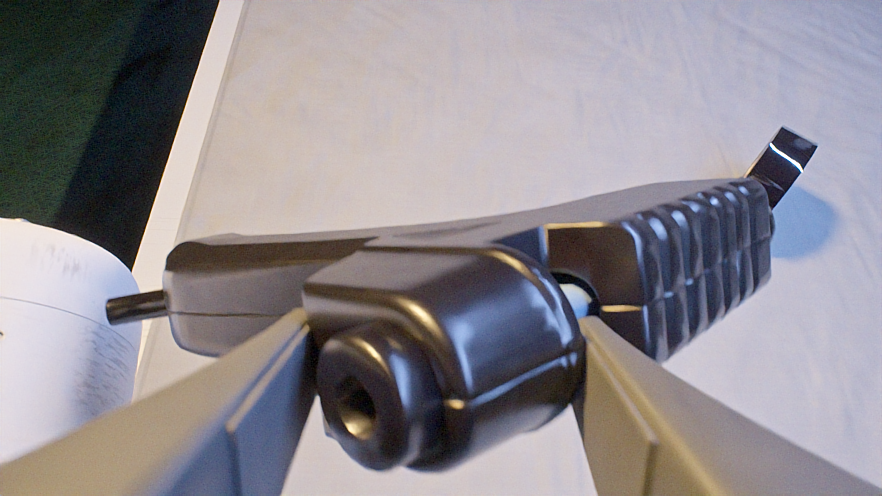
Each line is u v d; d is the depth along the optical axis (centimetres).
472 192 60.5
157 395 6.8
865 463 48.3
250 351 8.2
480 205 59.7
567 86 69.8
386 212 58.5
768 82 72.4
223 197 58.3
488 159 63.0
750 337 53.8
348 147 62.7
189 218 56.7
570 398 9.1
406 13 75.0
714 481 5.3
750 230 15.1
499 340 8.1
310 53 70.0
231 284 14.3
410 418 7.4
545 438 47.8
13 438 17.0
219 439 6.2
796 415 50.1
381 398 7.5
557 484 45.9
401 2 76.1
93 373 19.8
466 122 65.7
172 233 56.1
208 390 6.9
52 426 18.0
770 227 17.0
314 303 9.5
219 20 72.5
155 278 53.5
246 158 61.0
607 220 11.0
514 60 71.6
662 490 6.1
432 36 73.0
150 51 198.7
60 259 20.3
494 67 70.7
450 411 7.7
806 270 58.1
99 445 5.6
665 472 6.0
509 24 75.1
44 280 19.5
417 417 7.5
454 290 8.4
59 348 19.0
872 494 5.1
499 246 9.7
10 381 17.6
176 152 61.2
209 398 6.7
